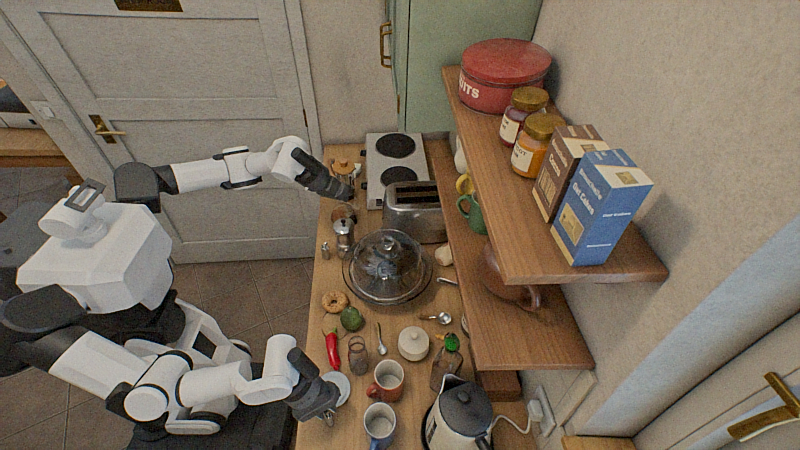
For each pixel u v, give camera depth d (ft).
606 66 2.362
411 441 3.635
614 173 1.671
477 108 2.889
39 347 2.889
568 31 2.778
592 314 2.590
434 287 4.706
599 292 2.497
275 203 7.715
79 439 6.632
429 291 4.671
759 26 1.549
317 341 4.288
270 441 5.830
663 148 1.947
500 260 2.016
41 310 2.938
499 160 2.536
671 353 2.111
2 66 5.833
